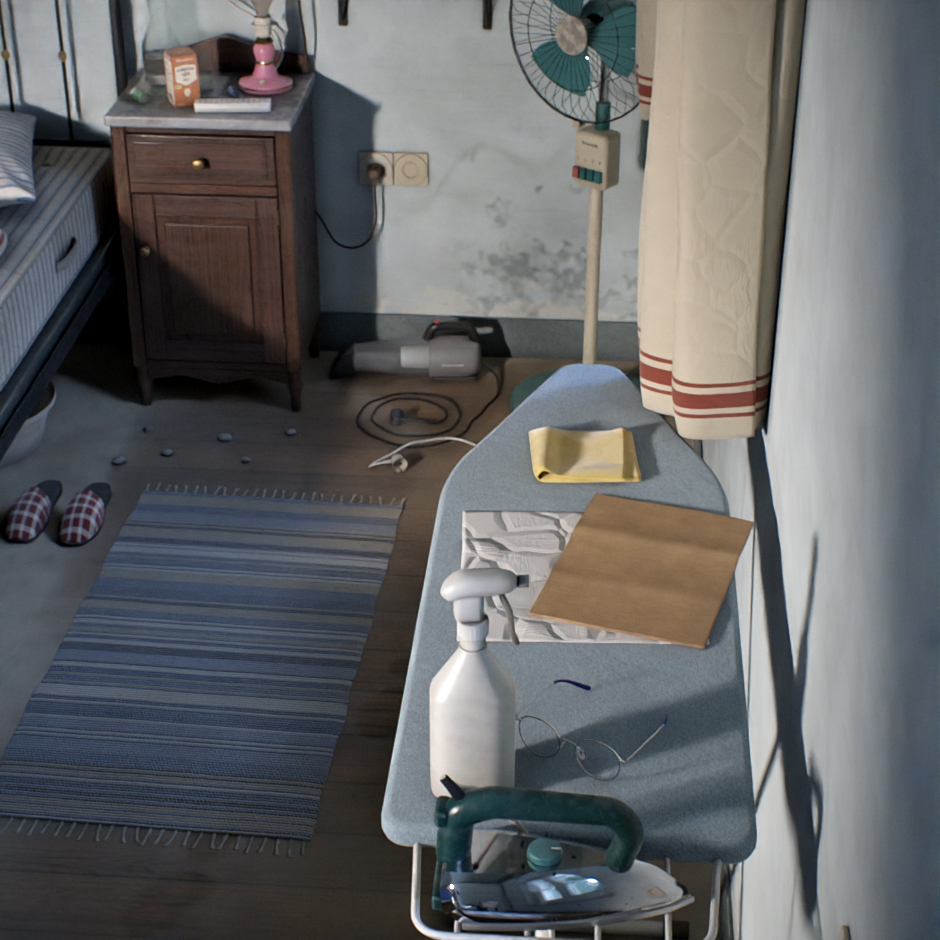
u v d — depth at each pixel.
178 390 4.545
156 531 3.956
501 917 1.729
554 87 4.350
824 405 1.921
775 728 2.281
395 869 3.040
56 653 3.572
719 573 2.232
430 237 4.566
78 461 4.234
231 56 4.345
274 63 4.345
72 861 3.056
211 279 4.279
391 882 3.012
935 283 1.311
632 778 1.902
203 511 4.029
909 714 1.345
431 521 4.004
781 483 2.329
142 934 2.908
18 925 2.926
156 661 3.541
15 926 2.924
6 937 2.903
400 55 4.341
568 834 1.829
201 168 4.106
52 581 3.795
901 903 1.346
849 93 1.822
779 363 2.417
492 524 2.339
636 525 2.326
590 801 1.712
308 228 4.429
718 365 2.465
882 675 1.474
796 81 2.306
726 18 2.228
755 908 2.443
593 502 2.379
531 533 2.320
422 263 4.602
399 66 4.355
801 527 2.087
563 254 4.560
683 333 2.453
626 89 4.338
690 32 2.248
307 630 3.633
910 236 1.425
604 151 4.097
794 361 2.233
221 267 4.262
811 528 1.991
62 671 3.513
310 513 4.023
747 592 2.764
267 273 4.259
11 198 3.952
